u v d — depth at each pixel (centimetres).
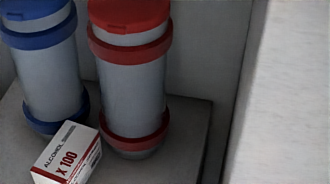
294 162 40.4
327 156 38.6
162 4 52.8
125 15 50.8
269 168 41.9
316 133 36.9
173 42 72.2
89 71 82.1
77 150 63.0
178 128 74.6
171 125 75.1
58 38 56.7
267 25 30.4
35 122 68.0
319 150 38.3
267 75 33.7
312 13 28.7
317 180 41.5
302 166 40.5
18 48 56.4
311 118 35.7
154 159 69.8
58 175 59.7
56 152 62.7
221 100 79.1
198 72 75.6
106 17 50.9
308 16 29.0
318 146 38.0
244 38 68.1
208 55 72.4
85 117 71.0
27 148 71.3
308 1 28.1
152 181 66.7
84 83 82.8
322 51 30.7
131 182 66.6
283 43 31.1
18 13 52.6
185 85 78.6
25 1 53.3
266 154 40.5
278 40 31.1
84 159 63.4
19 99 79.7
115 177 67.3
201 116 76.6
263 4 33.6
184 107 78.1
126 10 51.2
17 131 74.0
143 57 53.5
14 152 70.6
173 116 76.6
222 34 68.6
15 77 88.7
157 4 52.5
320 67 31.8
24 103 70.8
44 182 61.0
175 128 74.6
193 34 70.0
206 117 76.4
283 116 36.4
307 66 32.0
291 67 32.5
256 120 37.6
